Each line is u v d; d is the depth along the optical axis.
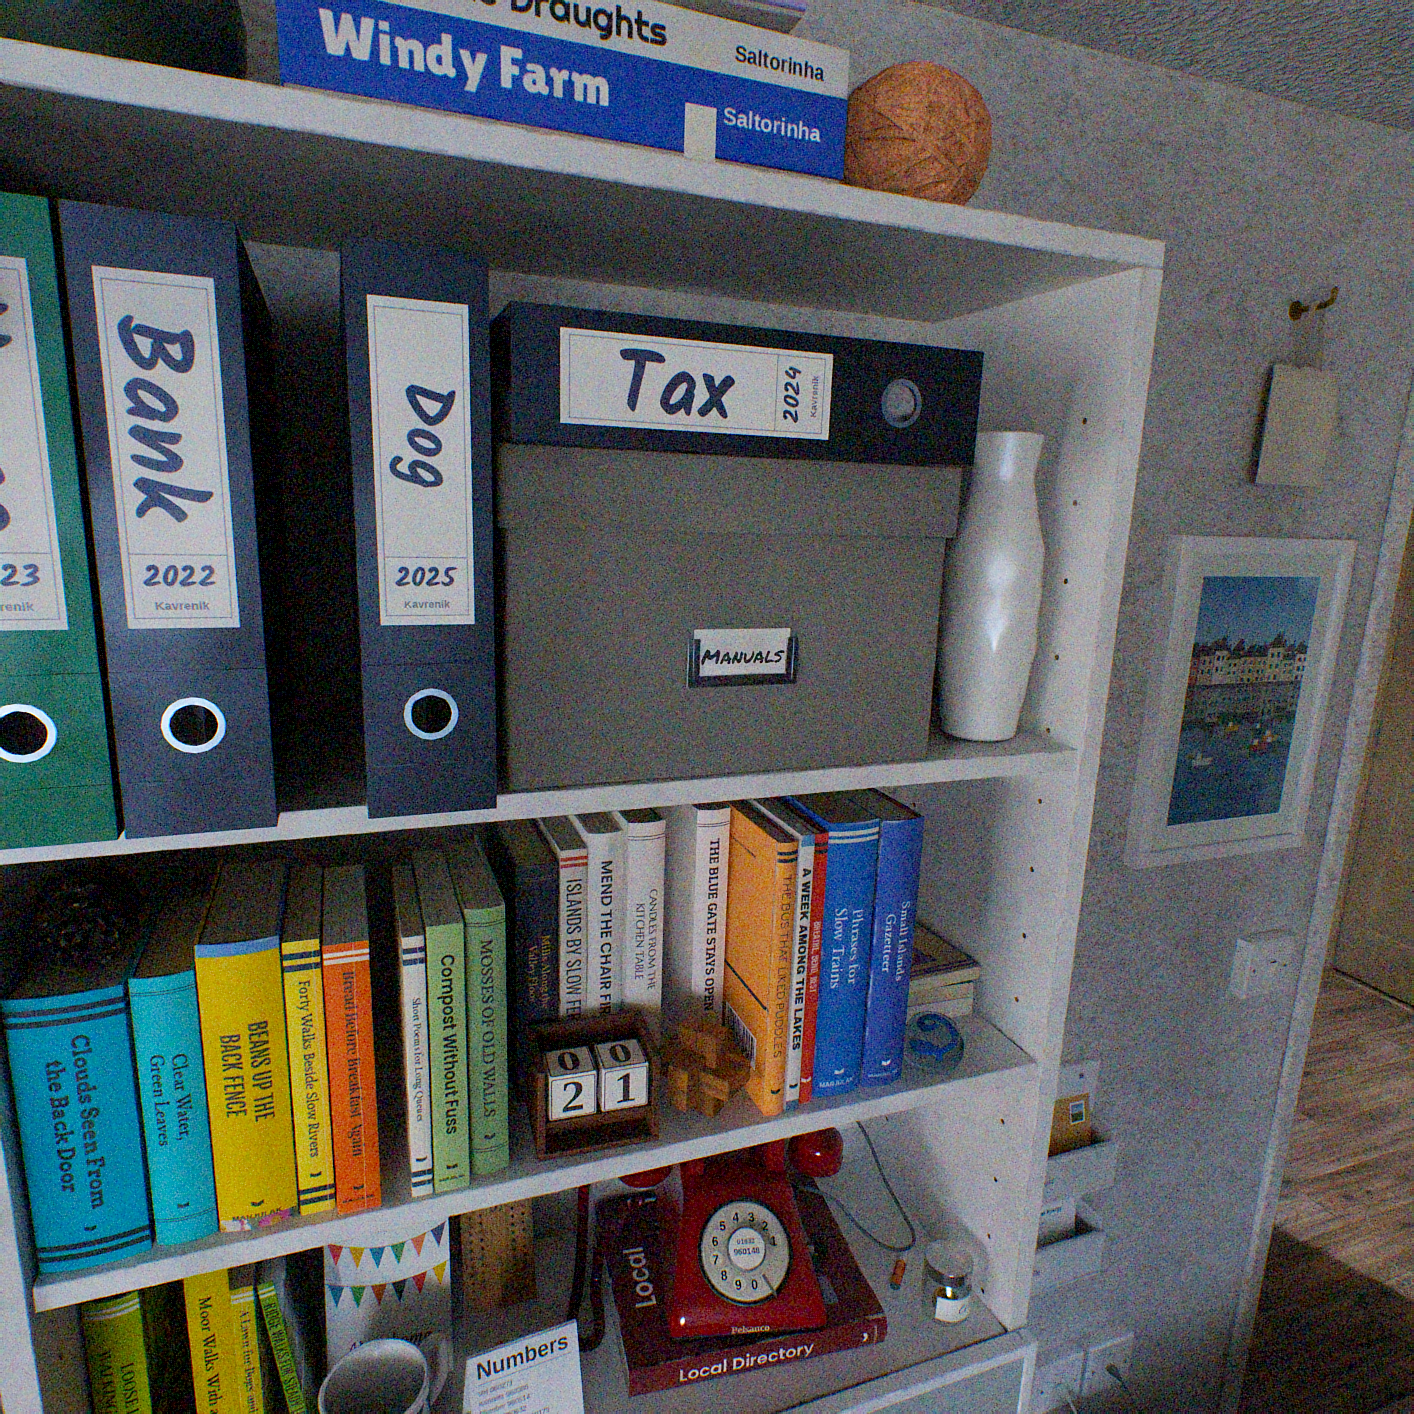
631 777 0.645
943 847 0.962
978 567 0.752
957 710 0.788
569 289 0.801
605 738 0.632
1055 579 0.793
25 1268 0.566
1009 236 0.647
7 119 0.485
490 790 0.577
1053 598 0.796
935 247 0.662
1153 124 0.996
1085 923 1.217
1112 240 0.677
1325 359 1.155
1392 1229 2.485
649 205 0.590
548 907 0.730
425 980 0.624
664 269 0.753
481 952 0.641
